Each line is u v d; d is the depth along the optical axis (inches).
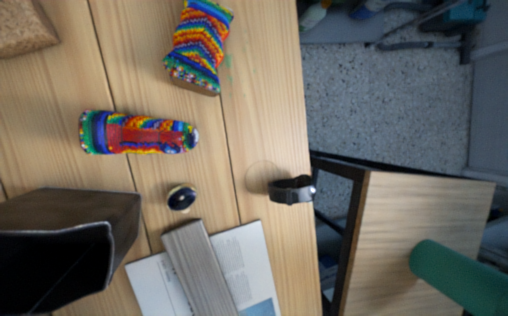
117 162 10.85
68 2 9.37
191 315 12.99
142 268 11.73
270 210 13.76
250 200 13.26
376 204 16.26
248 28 11.70
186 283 12.14
